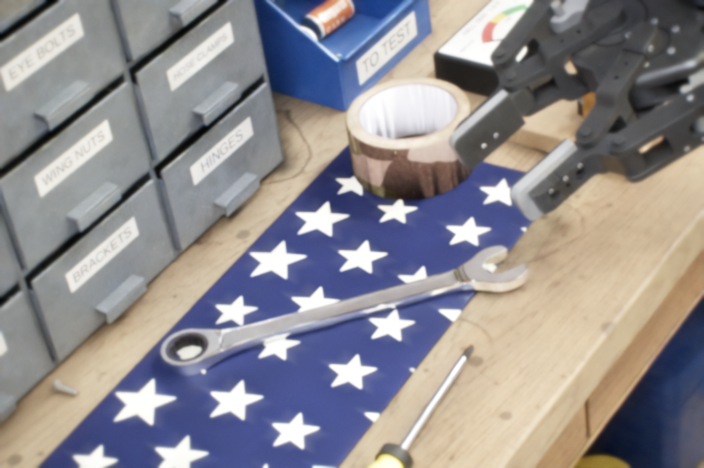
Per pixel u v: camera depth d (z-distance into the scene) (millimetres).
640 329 1185
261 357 1160
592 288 1173
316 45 1369
